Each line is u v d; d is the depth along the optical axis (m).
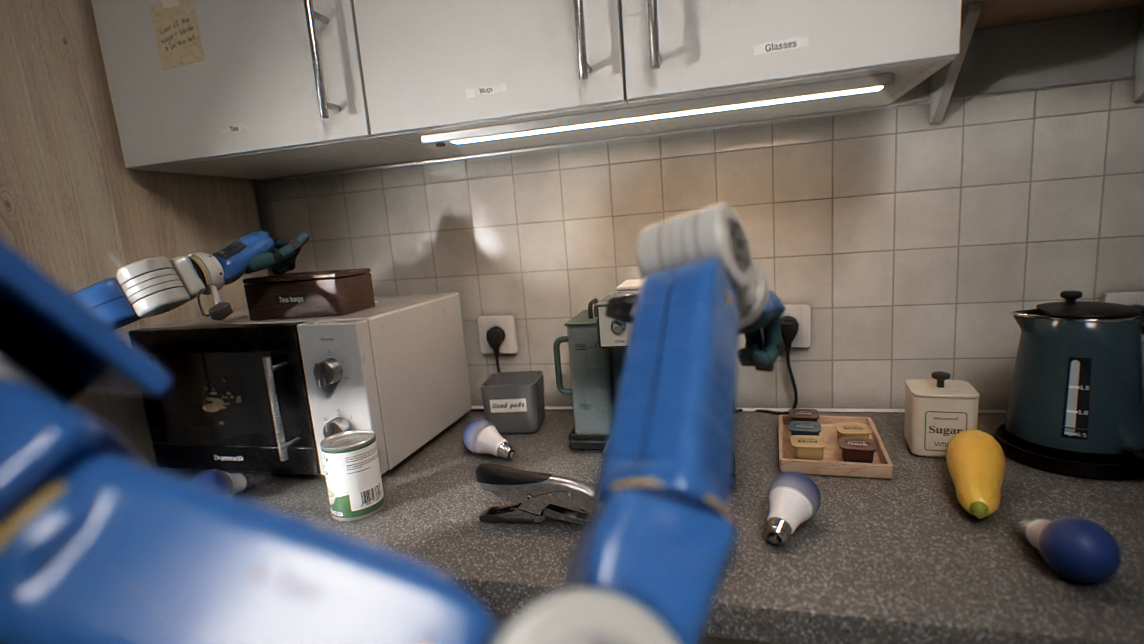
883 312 1.057
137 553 0.225
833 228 1.052
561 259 1.196
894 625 0.545
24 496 0.226
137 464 0.248
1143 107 0.905
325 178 1.302
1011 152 0.961
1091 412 0.776
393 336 0.979
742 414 1.137
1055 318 0.795
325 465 0.820
